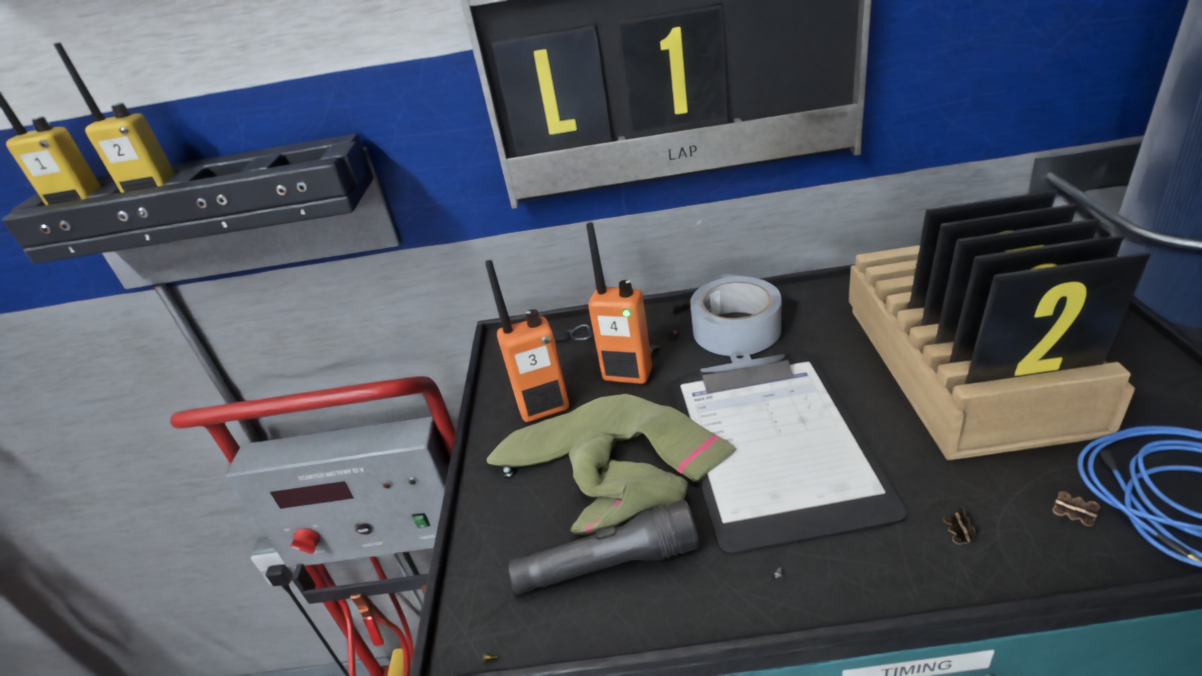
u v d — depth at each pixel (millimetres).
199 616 1413
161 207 776
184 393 1079
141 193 772
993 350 588
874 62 847
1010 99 884
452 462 717
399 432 1034
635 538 574
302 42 796
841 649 518
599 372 824
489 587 596
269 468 1010
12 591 1334
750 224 966
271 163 796
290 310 1003
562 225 950
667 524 573
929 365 657
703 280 1015
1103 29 839
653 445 689
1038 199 640
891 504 603
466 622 571
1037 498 590
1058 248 562
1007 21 828
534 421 768
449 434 1054
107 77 805
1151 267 831
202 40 788
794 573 565
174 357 1039
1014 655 539
